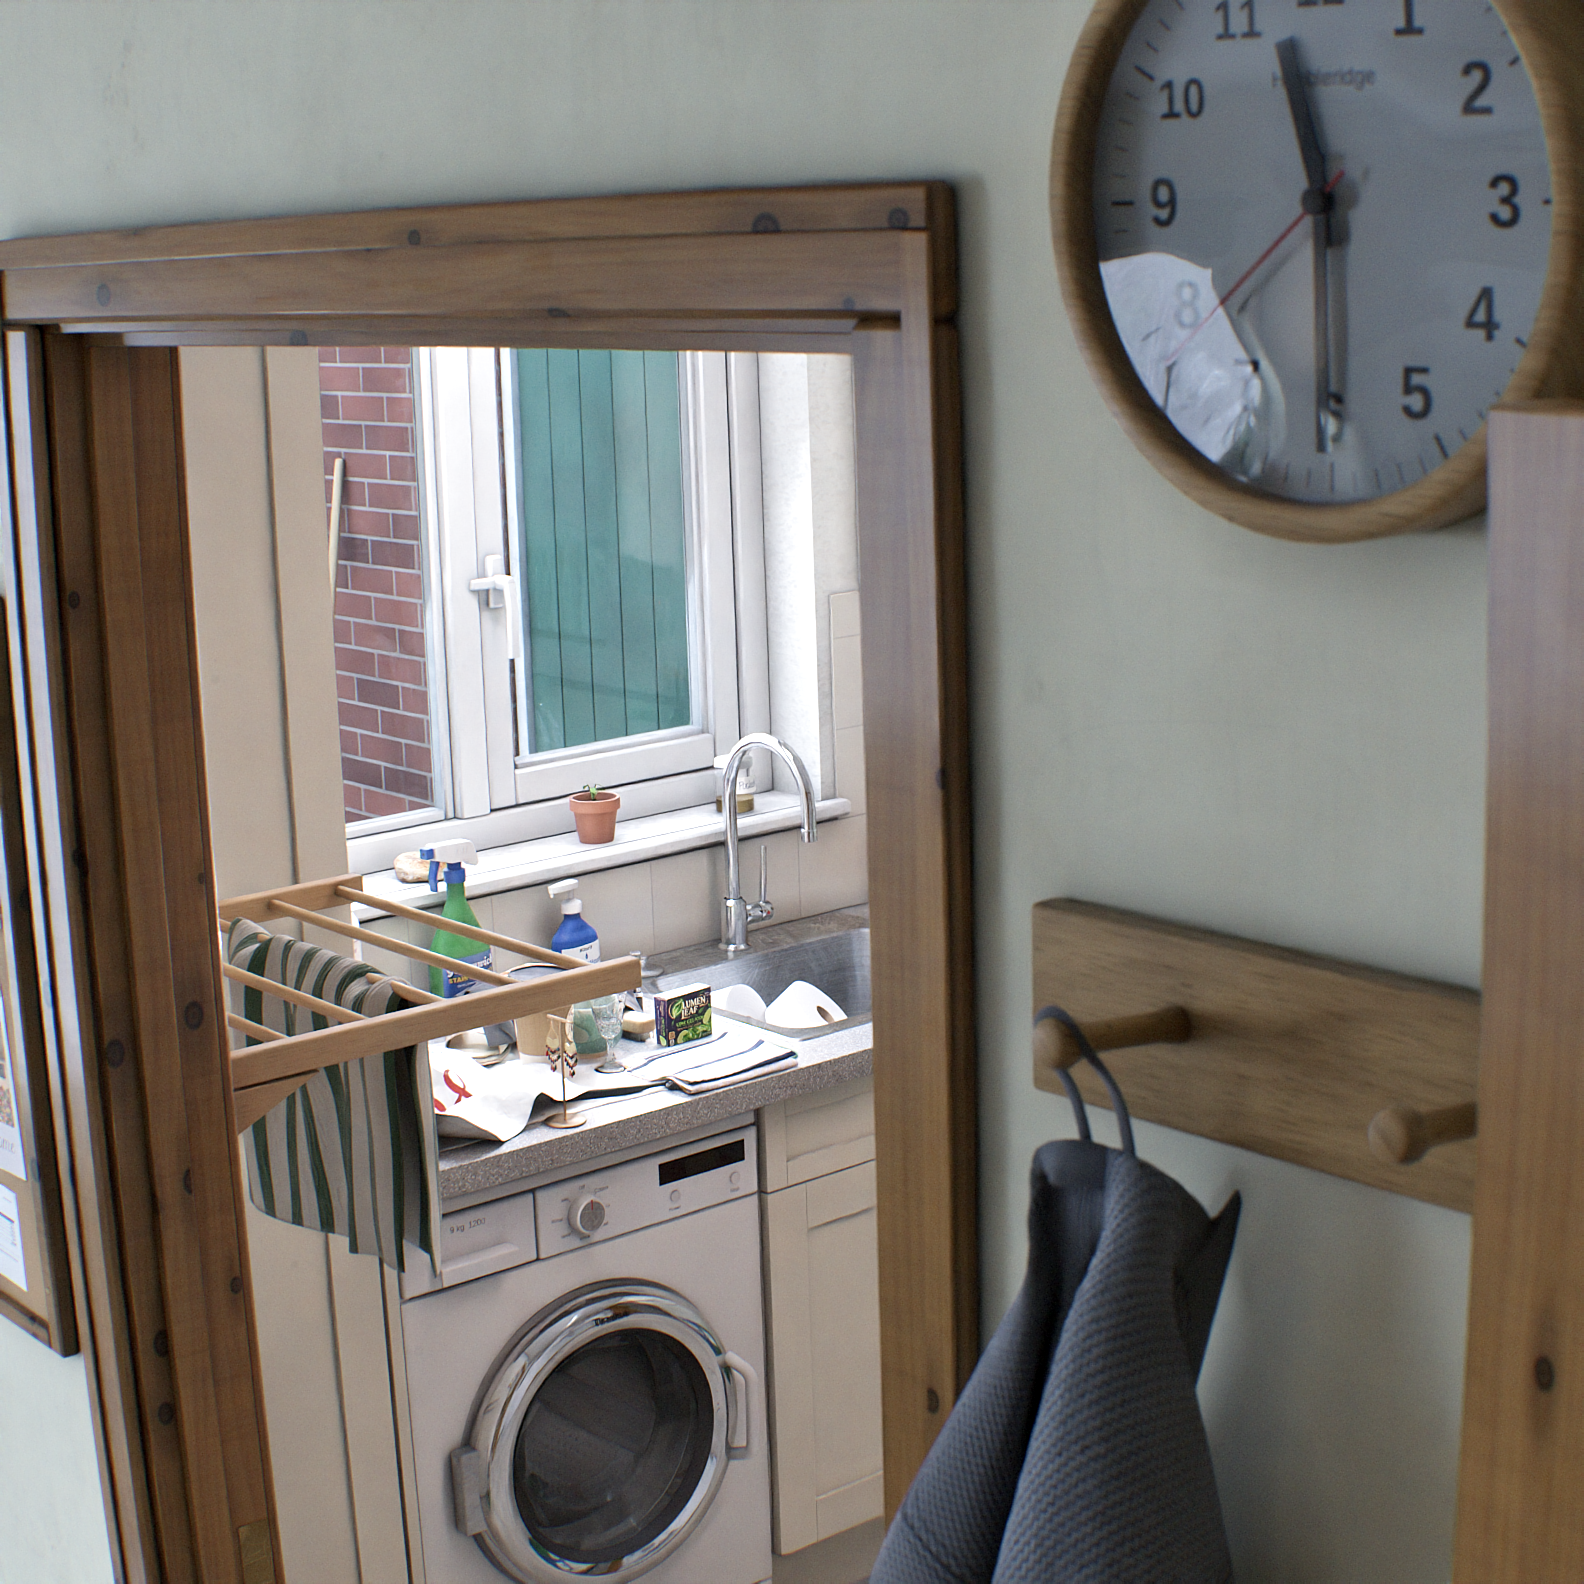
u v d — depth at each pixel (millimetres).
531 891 4240
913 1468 1401
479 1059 3838
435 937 4055
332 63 1642
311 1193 2612
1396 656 1106
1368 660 1118
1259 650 1162
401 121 1593
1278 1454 1224
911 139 1272
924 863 1317
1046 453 1239
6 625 2127
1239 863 1190
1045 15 1194
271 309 1708
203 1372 2184
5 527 2056
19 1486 2428
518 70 1497
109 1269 2141
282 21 1680
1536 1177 861
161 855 2101
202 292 1773
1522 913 853
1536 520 825
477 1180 3479
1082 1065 1257
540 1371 3591
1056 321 1221
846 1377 4018
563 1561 3667
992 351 1255
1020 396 1246
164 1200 2141
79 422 2018
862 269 1288
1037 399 1238
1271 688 1160
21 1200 2262
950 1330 1356
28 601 2050
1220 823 1195
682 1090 3729
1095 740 1245
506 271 1507
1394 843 1122
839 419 4521
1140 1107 1233
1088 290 1148
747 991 4309
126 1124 2124
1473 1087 1086
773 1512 3971
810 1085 3826
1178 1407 1169
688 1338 3754
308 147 1677
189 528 2103
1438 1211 1132
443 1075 3663
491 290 1521
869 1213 4002
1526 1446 878
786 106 1334
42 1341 2267
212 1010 2162
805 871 4597
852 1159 3954
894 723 1323
